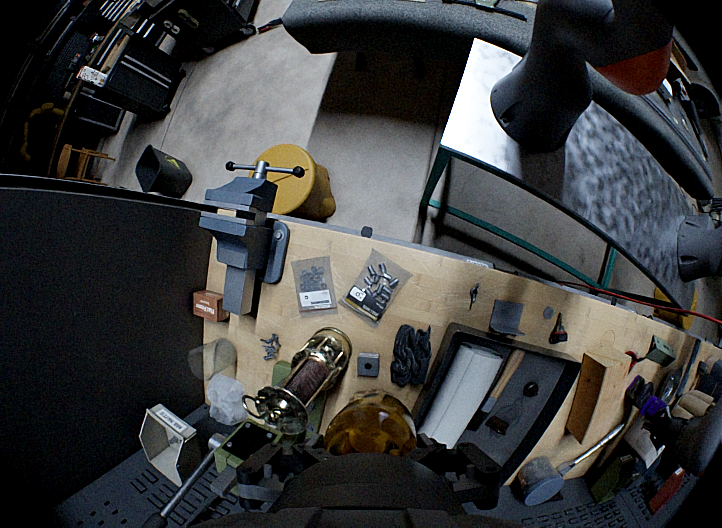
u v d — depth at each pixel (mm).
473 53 461
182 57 1592
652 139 401
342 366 413
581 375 360
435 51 654
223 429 483
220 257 399
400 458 74
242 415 524
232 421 523
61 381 153
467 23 473
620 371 269
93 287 229
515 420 401
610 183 416
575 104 276
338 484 52
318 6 548
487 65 458
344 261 446
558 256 1177
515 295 392
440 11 478
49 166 991
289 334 478
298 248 460
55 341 154
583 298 361
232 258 394
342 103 1346
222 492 189
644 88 102
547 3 129
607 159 410
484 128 484
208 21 1043
